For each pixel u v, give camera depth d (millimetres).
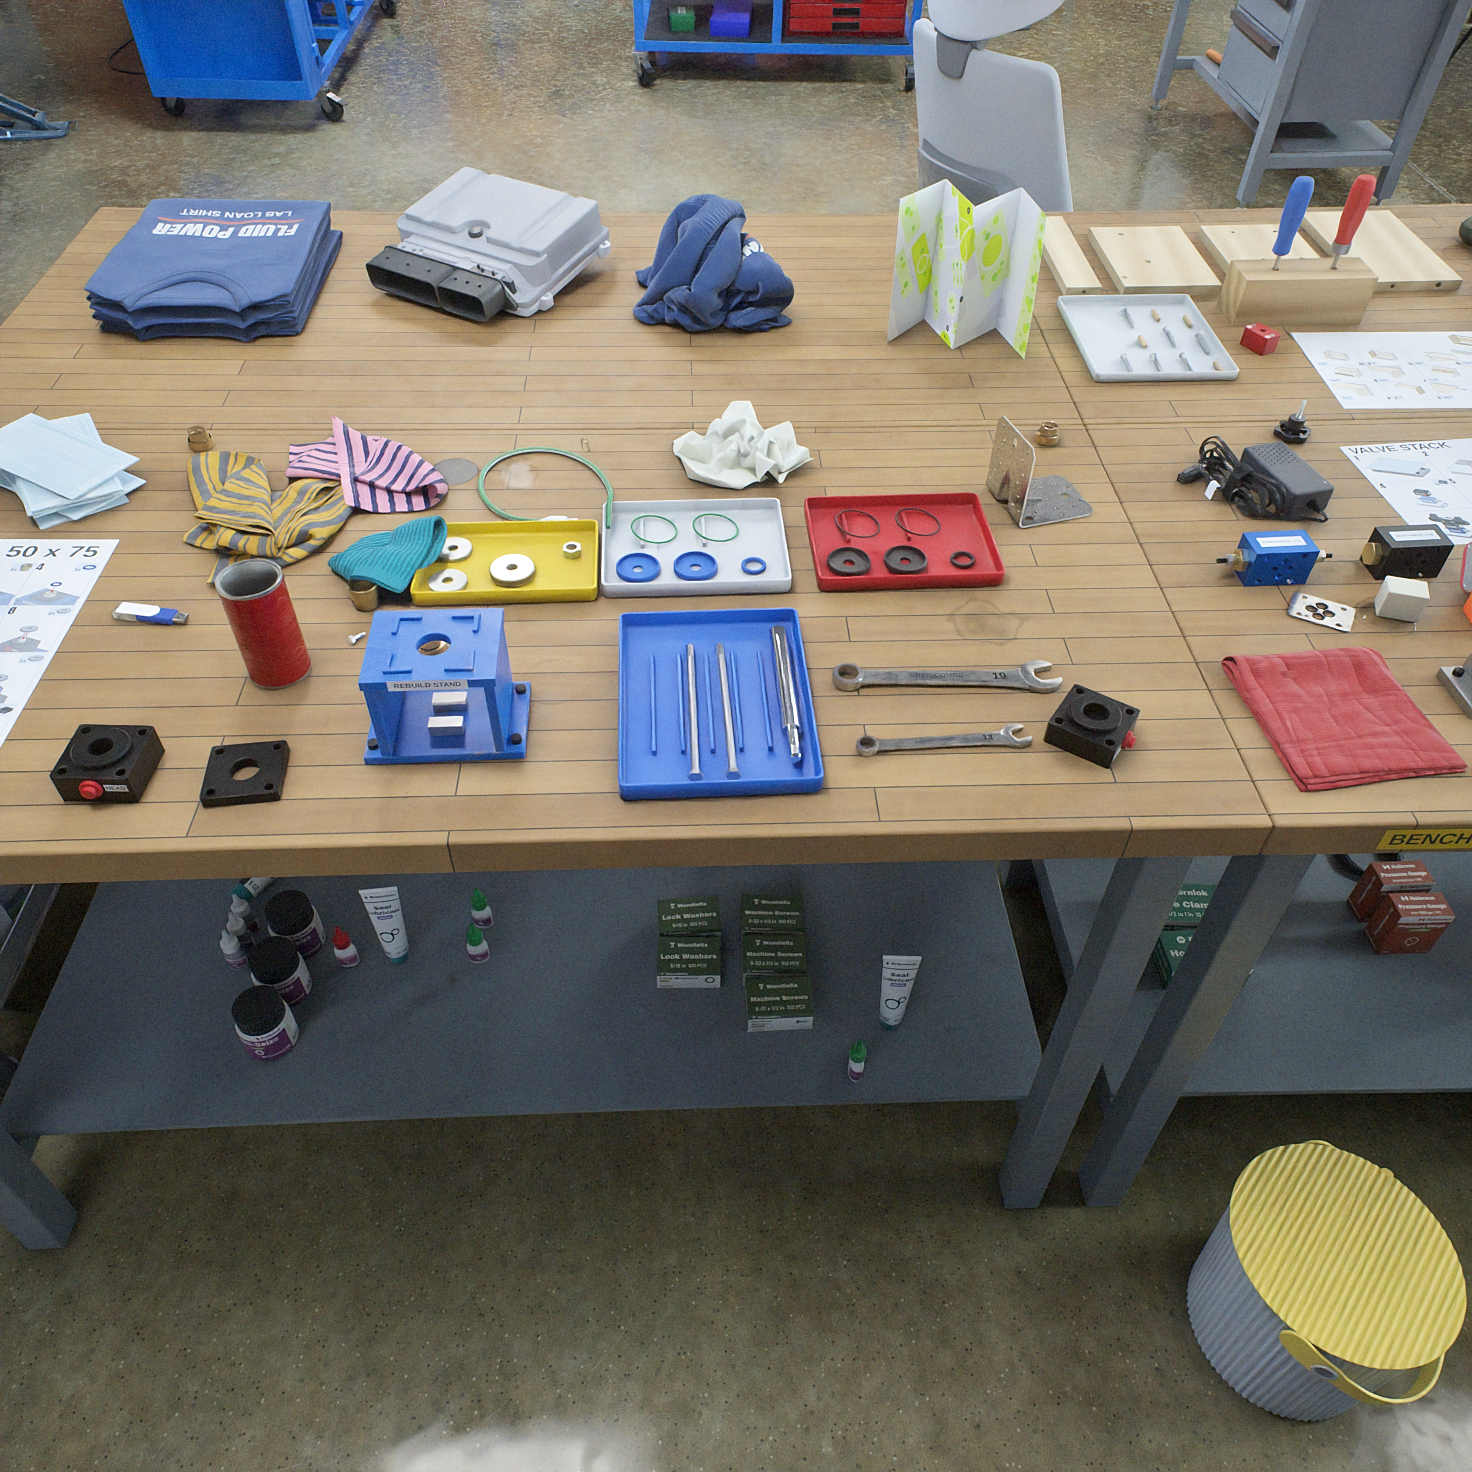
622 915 1844
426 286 1803
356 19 5314
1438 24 4007
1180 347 1729
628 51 5608
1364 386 1657
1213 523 1424
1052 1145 1604
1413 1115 1863
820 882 1895
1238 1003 1751
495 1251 1690
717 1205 1740
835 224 2033
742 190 4464
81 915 2089
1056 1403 1567
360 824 1071
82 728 1108
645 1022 1711
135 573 1323
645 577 1316
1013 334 1723
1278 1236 1472
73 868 1060
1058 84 2160
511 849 1068
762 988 1705
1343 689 1210
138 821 1070
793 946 1757
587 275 1879
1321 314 1775
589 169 4583
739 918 1843
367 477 1436
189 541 1359
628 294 1835
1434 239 2004
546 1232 1709
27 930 1878
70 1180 1758
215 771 1098
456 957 1785
